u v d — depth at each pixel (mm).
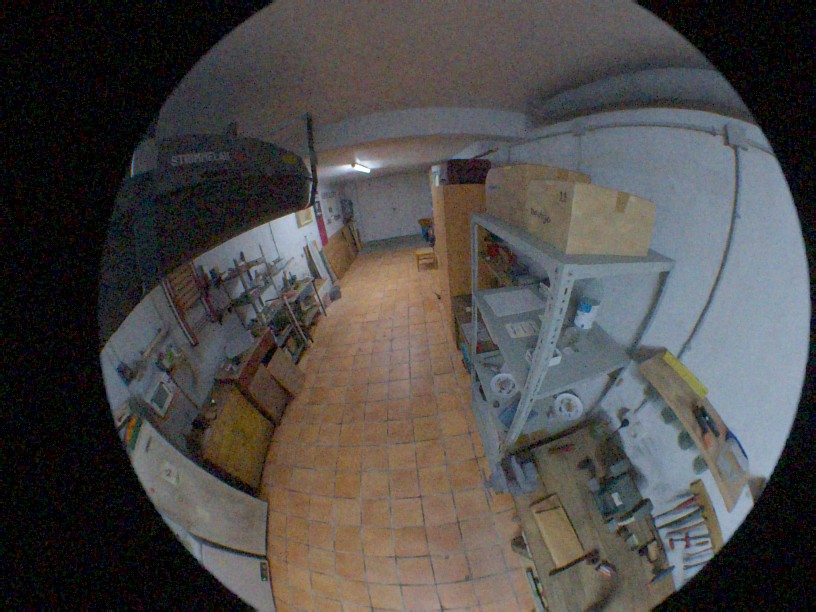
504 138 1213
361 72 428
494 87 682
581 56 270
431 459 1548
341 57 289
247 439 1127
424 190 6773
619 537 350
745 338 188
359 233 6832
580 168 794
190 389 804
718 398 266
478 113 1024
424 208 7140
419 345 2798
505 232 625
